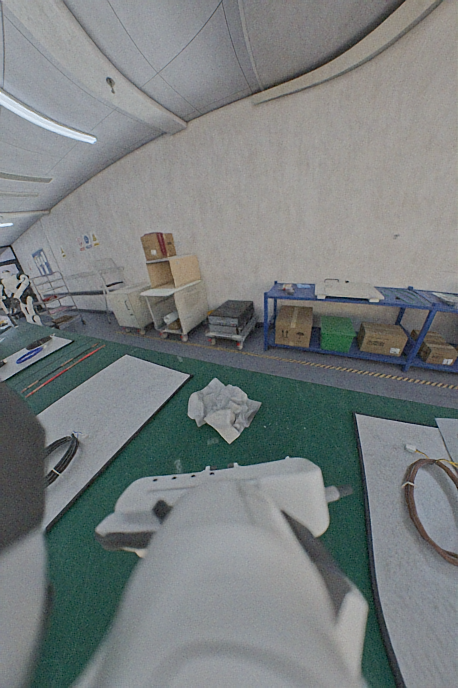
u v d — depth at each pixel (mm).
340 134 1271
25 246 4593
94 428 488
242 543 56
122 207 2574
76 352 950
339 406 487
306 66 1067
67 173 2107
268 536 61
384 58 969
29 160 1581
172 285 2393
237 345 2342
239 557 51
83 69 895
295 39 921
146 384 641
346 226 1660
